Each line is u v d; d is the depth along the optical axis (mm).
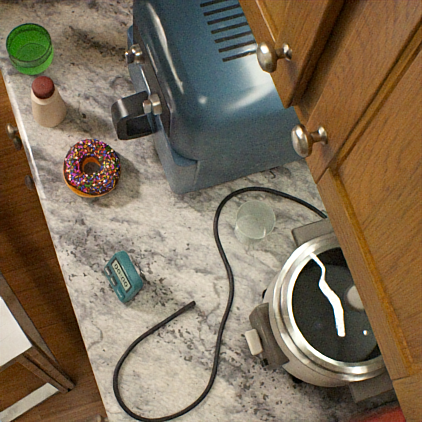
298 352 1103
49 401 2146
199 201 1327
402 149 603
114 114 1222
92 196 1309
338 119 699
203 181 1266
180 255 1304
